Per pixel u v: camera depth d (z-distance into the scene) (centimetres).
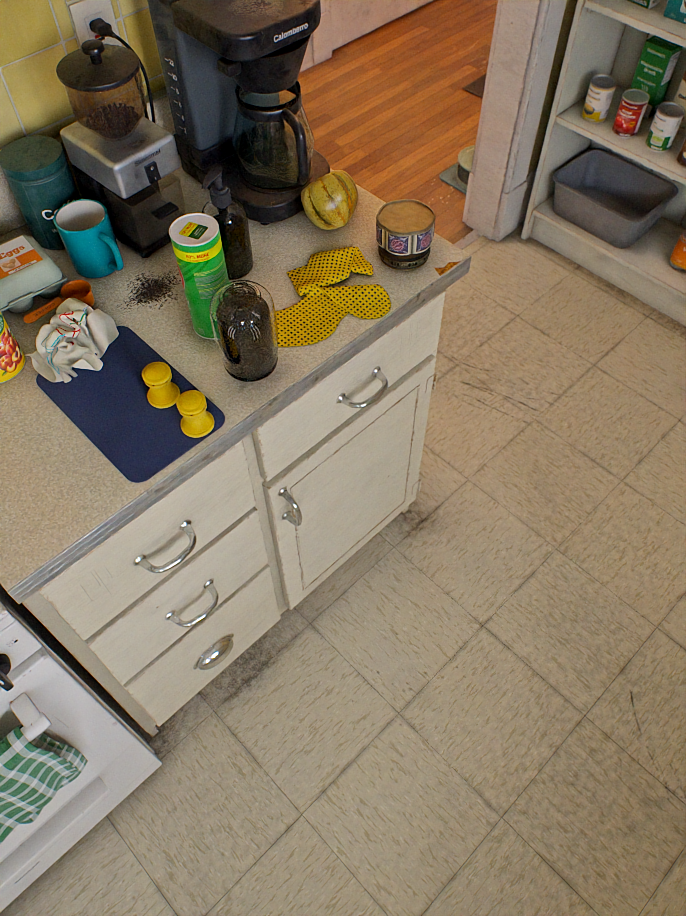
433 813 155.0
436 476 203.5
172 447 97.5
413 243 111.8
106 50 102.9
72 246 111.1
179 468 96.0
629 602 181.8
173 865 149.9
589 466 205.0
